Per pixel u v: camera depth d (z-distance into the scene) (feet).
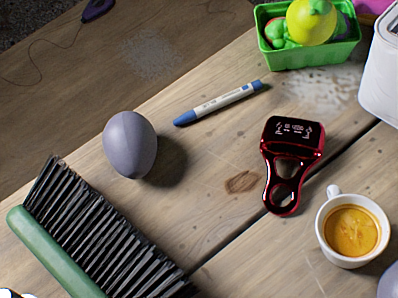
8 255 1.751
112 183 1.843
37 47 5.924
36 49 5.910
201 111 1.910
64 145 5.159
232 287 1.594
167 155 1.873
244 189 1.762
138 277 1.512
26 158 5.139
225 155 1.841
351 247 1.489
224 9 5.840
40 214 1.631
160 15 5.927
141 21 5.918
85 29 5.972
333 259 1.493
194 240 1.690
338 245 1.497
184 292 1.476
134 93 5.384
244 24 5.681
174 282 1.498
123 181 1.841
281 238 1.654
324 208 1.518
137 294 1.445
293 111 1.899
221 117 1.928
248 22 5.688
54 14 6.186
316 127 1.737
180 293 1.475
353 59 1.982
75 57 5.763
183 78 2.049
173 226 1.726
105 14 6.057
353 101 1.887
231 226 1.698
